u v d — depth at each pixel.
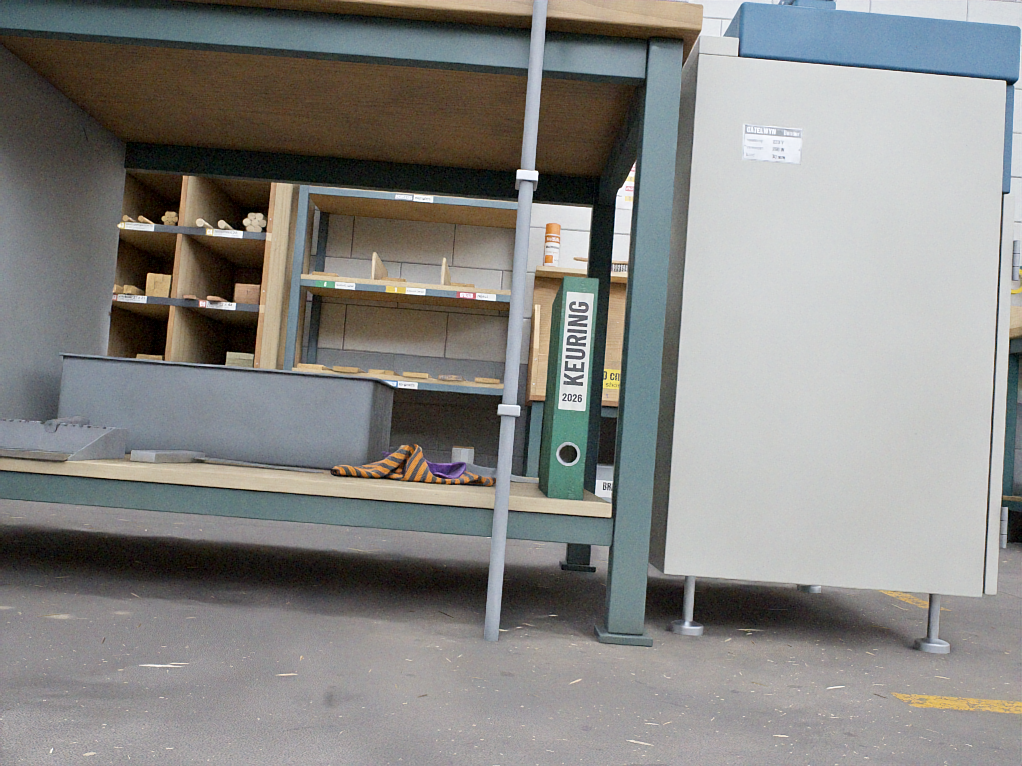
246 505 1.328
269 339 3.503
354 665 1.075
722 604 1.733
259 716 0.861
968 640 1.546
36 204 1.746
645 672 1.152
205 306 3.390
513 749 0.825
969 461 1.408
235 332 4.085
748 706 1.029
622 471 1.329
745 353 1.412
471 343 4.116
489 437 4.094
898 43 1.442
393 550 2.151
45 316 1.815
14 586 1.374
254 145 2.063
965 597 2.094
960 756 0.902
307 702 0.917
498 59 1.370
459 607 1.496
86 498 1.326
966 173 1.432
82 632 1.127
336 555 1.991
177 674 0.978
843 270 1.421
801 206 1.425
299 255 3.651
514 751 0.820
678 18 1.336
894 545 1.399
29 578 1.447
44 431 1.530
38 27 1.362
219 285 3.897
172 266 4.097
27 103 1.684
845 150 1.431
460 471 1.545
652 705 1.004
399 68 1.563
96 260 2.022
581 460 1.357
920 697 1.125
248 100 1.775
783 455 1.404
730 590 1.925
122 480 1.328
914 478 1.405
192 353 3.624
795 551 1.396
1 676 0.918
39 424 1.531
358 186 2.108
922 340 1.417
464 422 4.096
